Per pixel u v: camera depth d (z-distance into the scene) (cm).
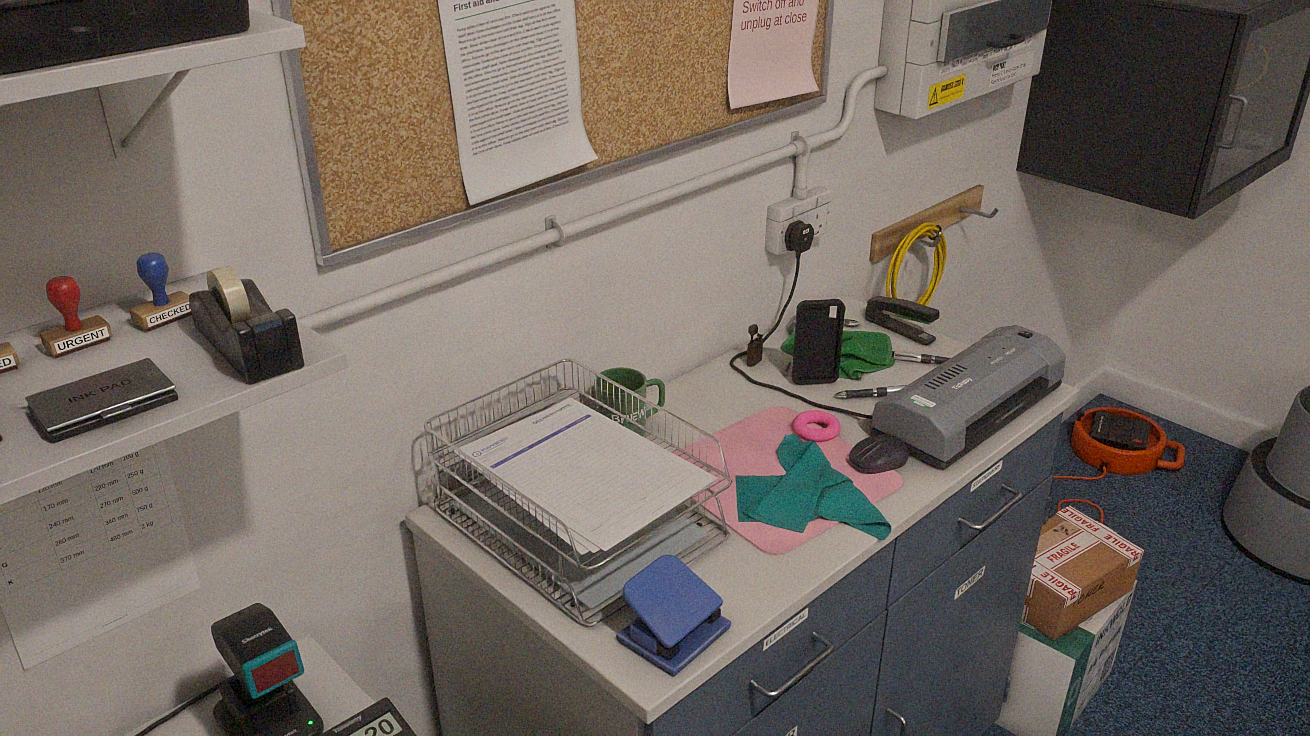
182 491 132.9
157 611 136.6
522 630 144.0
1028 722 226.7
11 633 123.9
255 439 137.4
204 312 107.1
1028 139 250.1
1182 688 241.6
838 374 187.1
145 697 140.0
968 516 175.0
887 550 158.1
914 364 193.5
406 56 131.2
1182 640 254.3
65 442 94.6
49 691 130.2
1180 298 320.3
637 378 173.3
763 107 181.1
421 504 161.5
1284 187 289.1
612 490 144.9
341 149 129.7
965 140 233.9
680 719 133.7
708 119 172.8
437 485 153.3
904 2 192.5
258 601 147.0
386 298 140.5
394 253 141.8
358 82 128.0
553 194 157.3
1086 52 233.2
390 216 137.9
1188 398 328.4
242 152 122.5
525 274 159.2
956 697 202.6
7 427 96.7
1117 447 312.0
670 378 192.3
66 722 133.3
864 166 210.5
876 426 171.6
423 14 130.7
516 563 147.6
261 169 124.9
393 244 141.2
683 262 183.2
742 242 192.5
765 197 192.4
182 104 116.0
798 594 142.2
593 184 162.1
